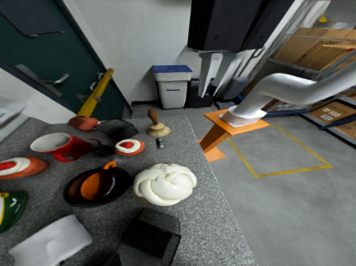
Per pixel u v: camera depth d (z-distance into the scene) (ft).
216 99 6.770
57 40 1.973
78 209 0.761
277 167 3.722
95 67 3.117
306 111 5.206
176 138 1.250
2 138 0.968
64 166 0.981
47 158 1.034
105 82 2.901
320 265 2.209
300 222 2.688
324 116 5.014
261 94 1.132
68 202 0.645
